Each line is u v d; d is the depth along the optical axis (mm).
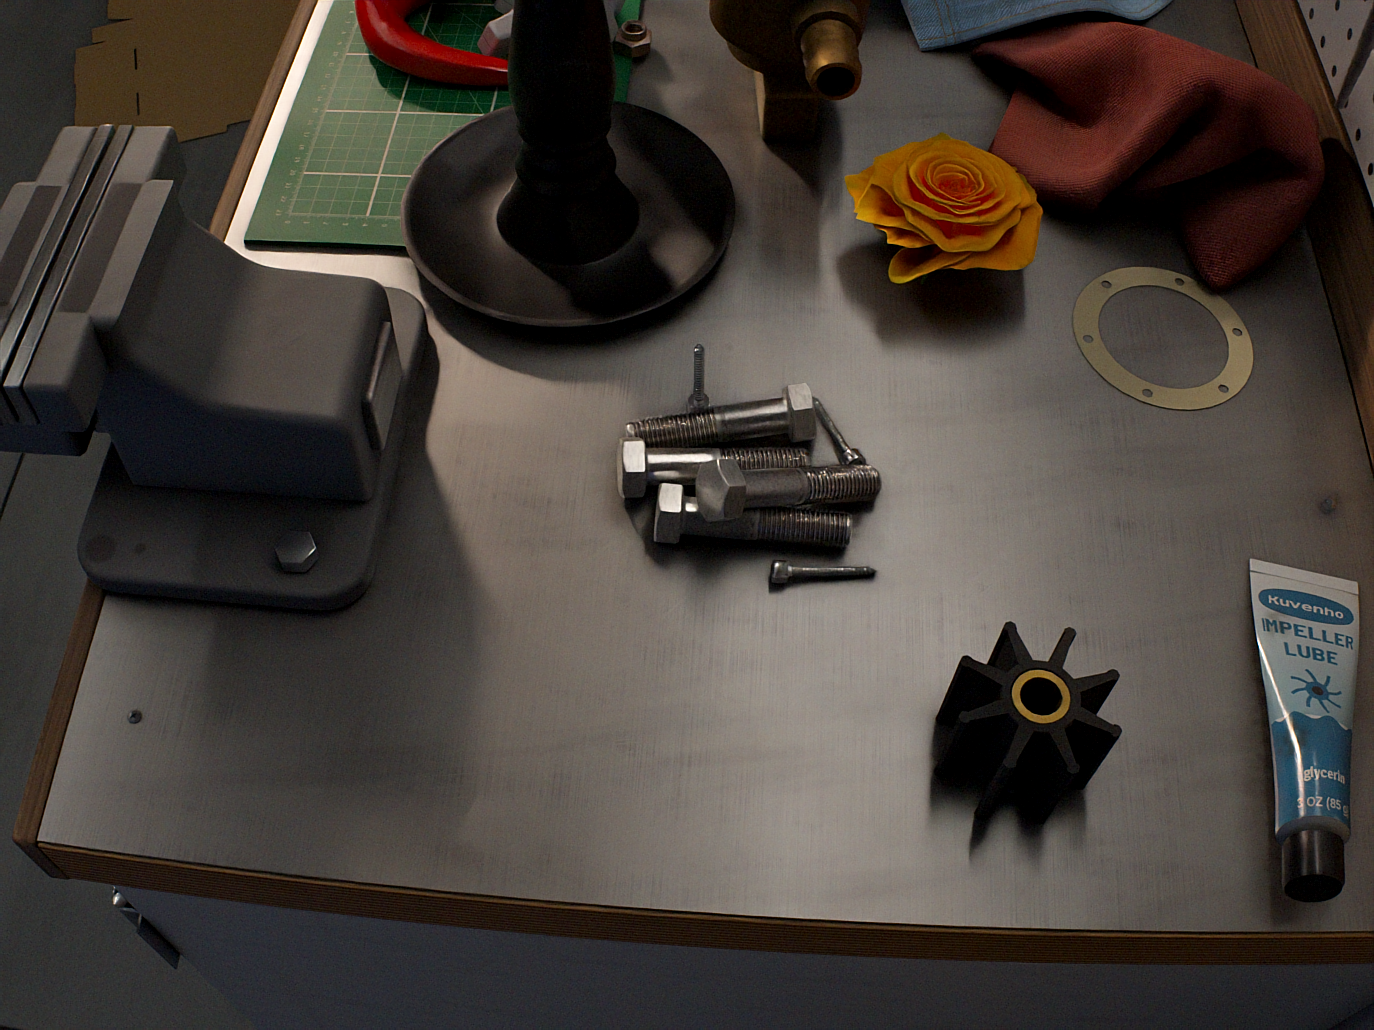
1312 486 626
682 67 778
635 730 555
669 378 653
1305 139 643
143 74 2136
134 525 587
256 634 575
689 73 775
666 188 715
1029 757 520
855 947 534
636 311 657
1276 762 533
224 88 2114
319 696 560
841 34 656
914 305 681
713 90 767
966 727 508
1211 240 687
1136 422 645
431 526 606
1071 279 694
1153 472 629
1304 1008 600
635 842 529
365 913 545
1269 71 778
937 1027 638
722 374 655
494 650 574
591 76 608
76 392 497
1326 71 690
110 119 2077
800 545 604
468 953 580
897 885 521
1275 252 710
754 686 567
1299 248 713
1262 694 566
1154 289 692
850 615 586
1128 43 690
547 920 530
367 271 688
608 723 557
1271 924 510
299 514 591
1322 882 492
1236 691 567
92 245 527
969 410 646
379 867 521
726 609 586
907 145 688
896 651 577
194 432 558
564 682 566
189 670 565
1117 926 511
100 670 564
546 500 615
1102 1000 589
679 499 587
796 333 670
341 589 572
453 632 578
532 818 534
